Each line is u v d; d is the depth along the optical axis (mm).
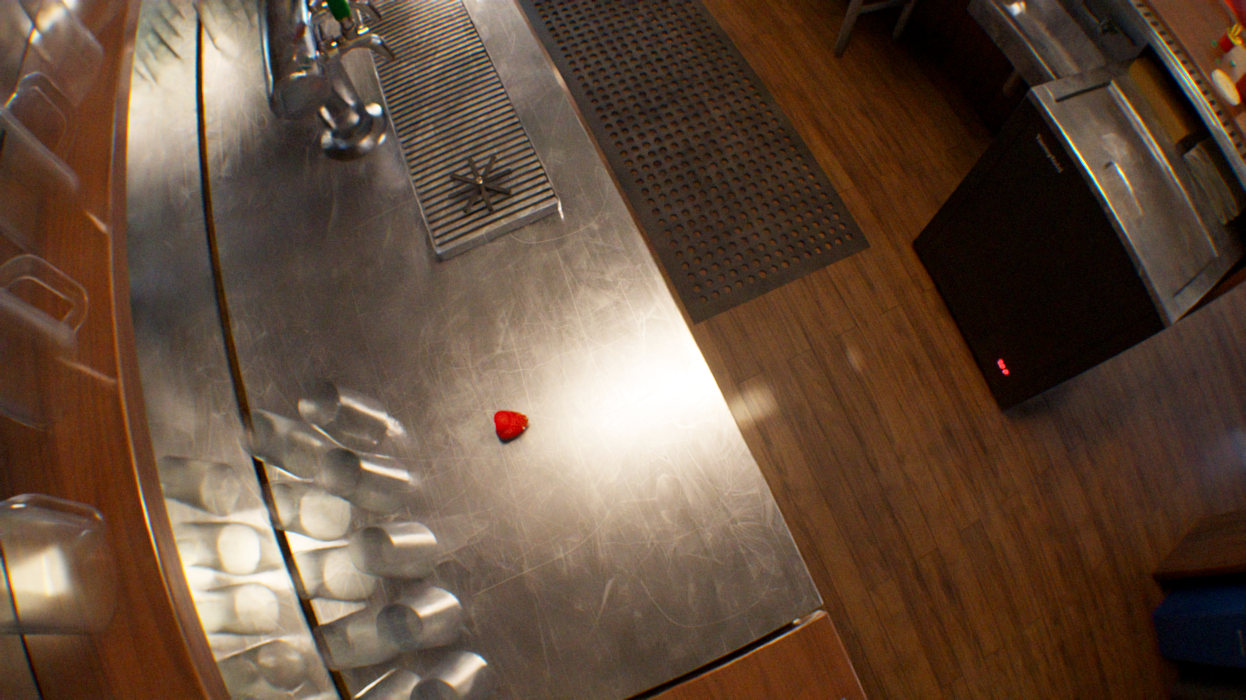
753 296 1962
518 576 871
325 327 975
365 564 873
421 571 872
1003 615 1673
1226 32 1001
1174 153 1161
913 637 1670
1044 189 1304
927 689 1620
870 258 2001
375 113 1078
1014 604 1681
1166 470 1776
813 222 2032
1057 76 1329
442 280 994
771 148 2101
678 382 947
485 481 909
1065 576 1695
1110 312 1229
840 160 2104
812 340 1926
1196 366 1886
